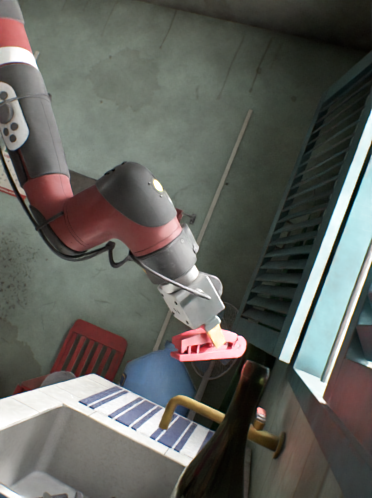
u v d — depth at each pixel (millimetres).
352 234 1025
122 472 962
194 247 670
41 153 650
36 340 2781
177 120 2845
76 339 2729
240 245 2622
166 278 576
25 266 2885
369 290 515
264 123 2722
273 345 1065
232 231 2647
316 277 1024
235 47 2850
